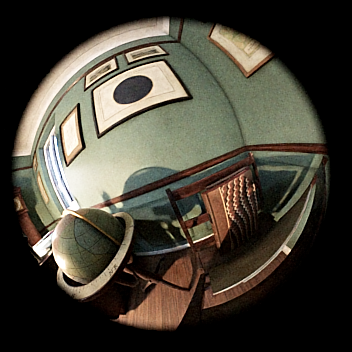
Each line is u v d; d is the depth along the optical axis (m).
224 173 0.397
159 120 0.431
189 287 0.264
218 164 0.521
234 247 0.272
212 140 0.480
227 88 0.337
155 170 0.498
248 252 0.164
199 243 0.377
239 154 0.517
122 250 0.159
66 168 0.417
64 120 0.289
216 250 0.328
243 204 0.290
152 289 0.277
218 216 0.293
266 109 0.190
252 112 0.293
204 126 0.456
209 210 0.300
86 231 0.133
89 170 0.455
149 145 0.462
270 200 0.349
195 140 0.474
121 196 0.511
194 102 0.412
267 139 0.282
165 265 0.545
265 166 0.364
